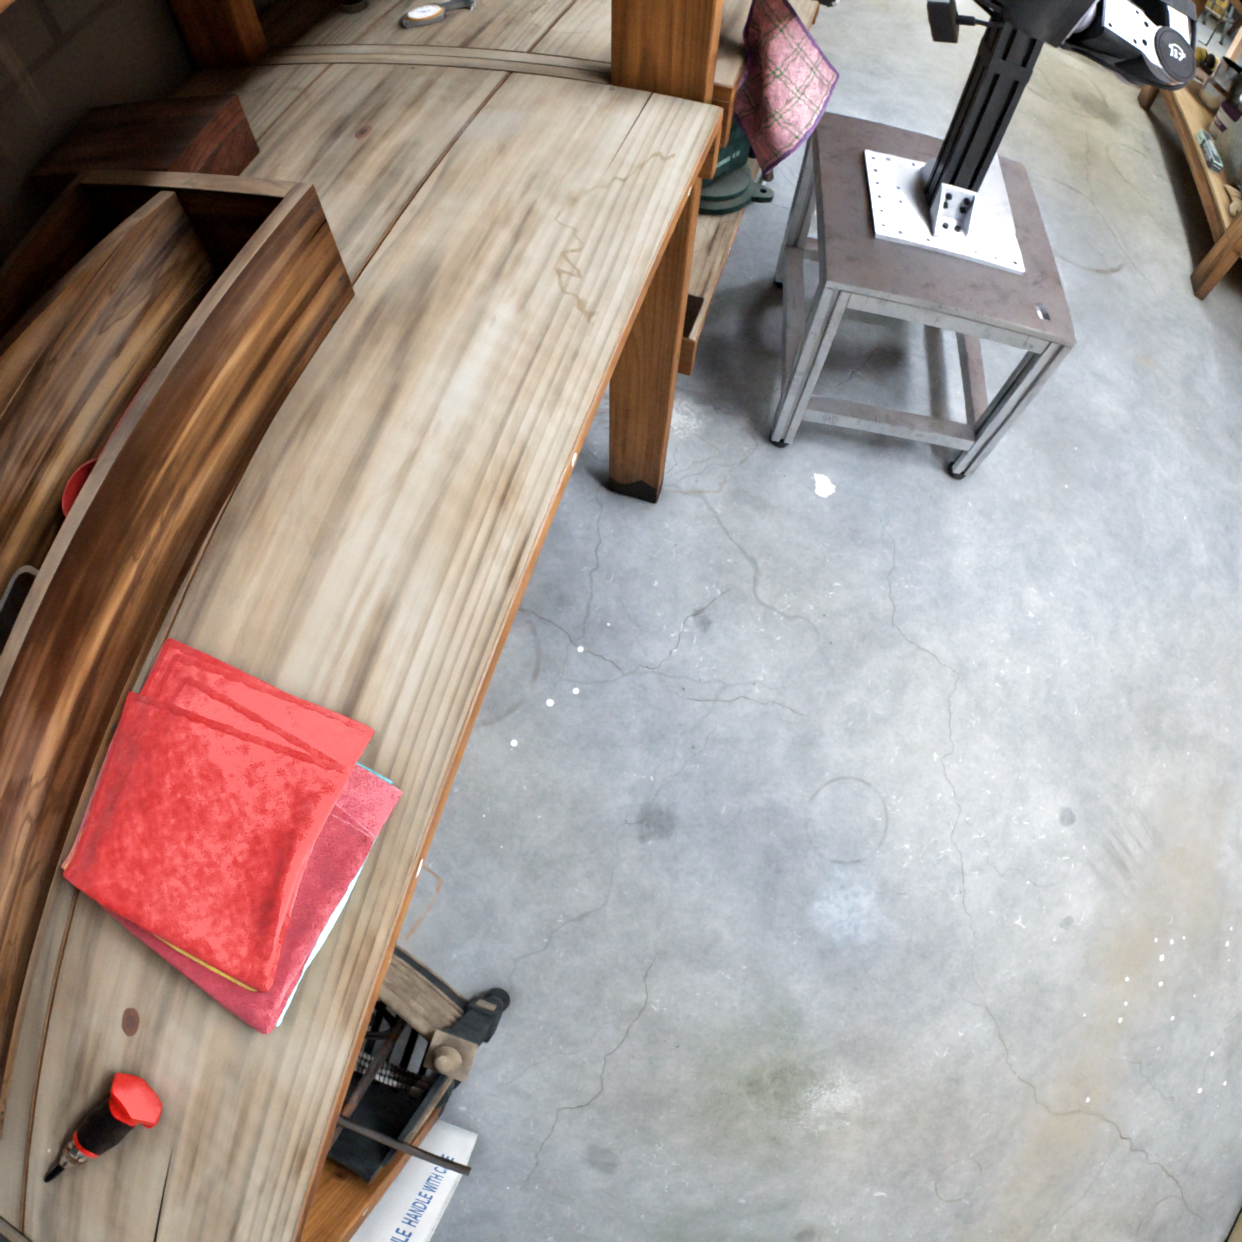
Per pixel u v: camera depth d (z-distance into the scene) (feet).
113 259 1.301
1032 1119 3.441
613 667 4.303
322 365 1.631
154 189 1.383
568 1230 3.334
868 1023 3.696
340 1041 1.214
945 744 4.158
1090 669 4.280
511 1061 3.659
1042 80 6.354
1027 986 3.712
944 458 4.707
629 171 1.818
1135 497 4.652
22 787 1.117
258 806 1.248
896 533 4.544
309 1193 1.118
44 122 1.621
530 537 1.500
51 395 1.297
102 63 1.705
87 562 1.159
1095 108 6.261
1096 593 4.432
